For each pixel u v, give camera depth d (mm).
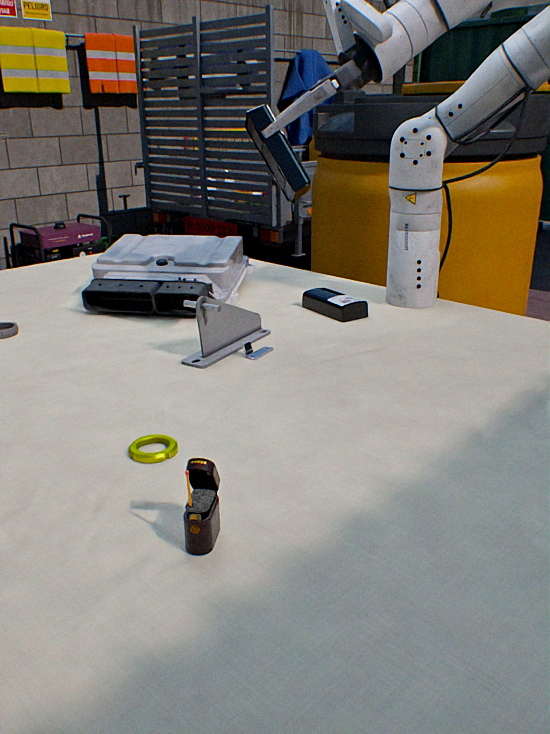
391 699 416
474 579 521
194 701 417
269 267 1550
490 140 2357
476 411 808
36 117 4617
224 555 553
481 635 466
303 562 543
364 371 934
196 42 4050
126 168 5233
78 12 4647
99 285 1191
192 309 1181
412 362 965
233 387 885
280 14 5984
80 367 961
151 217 5519
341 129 2516
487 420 784
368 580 521
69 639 467
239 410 818
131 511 615
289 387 883
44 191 4792
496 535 574
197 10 5344
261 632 471
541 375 913
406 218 1169
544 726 397
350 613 488
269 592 510
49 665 445
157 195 4778
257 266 1561
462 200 2409
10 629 476
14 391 881
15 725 402
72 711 411
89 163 4993
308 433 758
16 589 516
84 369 953
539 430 759
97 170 5055
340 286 1379
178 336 1087
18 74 4354
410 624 477
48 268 1566
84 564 544
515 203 2489
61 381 912
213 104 4133
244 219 4220
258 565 540
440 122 1138
